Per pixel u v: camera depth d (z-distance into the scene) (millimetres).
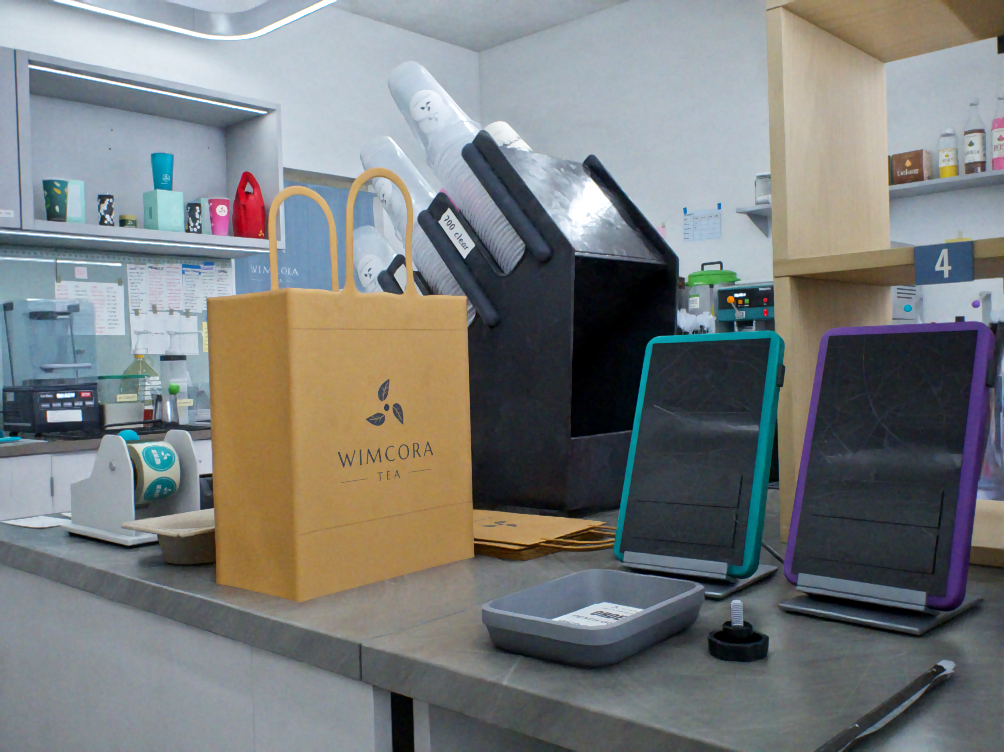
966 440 700
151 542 1121
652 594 735
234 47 4362
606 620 700
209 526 1053
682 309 4513
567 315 1150
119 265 3935
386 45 5034
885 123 1188
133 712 962
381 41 5009
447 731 715
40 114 3703
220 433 886
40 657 1122
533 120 5278
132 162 3975
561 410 1160
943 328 741
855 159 1118
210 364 891
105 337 3887
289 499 820
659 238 1331
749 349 853
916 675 582
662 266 1311
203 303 4212
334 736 732
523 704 582
